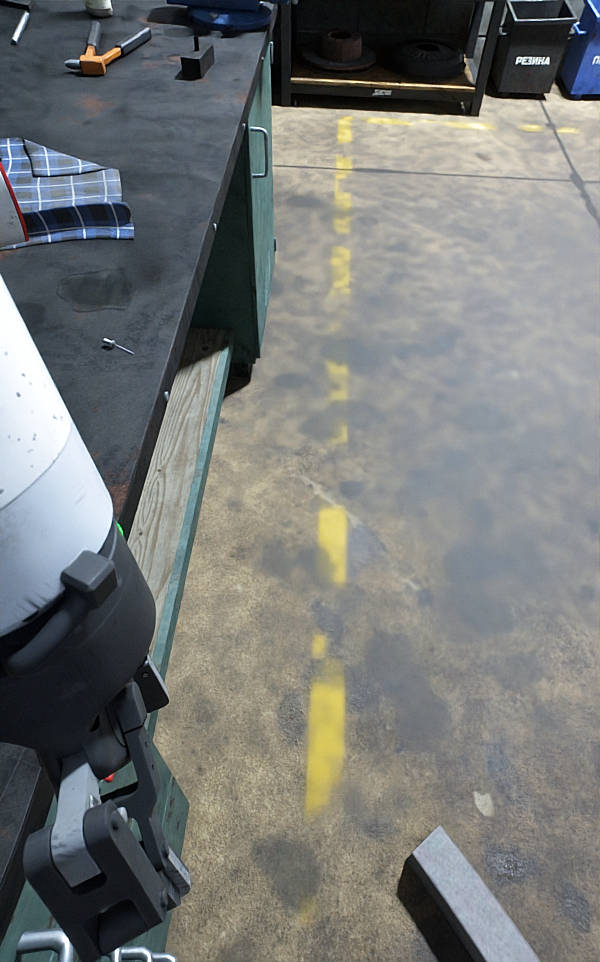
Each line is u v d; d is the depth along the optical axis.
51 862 0.183
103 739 0.210
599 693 1.362
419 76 3.363
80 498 0.178
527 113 3.491
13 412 0.152
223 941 1.068
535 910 1.113
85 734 0.204
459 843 1.168
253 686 1.343
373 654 1.399
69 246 0.854
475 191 2.868
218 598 1.475
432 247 2.539
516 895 1.124
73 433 0.181
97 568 0.175
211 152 1.060
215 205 0.952
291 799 1.204
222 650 1.393
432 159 3.072
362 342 2.126
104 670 0.198
